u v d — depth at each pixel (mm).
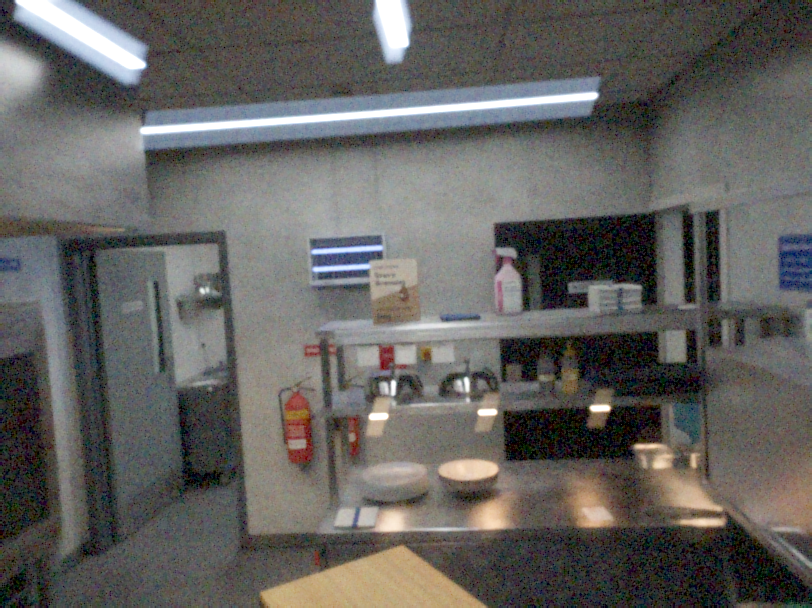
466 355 3960
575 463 2787
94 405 4243
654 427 3803
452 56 2692
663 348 3815
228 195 4002
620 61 2927
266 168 3970
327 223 3966
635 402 2288
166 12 2087
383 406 2362
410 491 2457
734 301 2525
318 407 4058
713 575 2166
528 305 3780
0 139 1943
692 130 3113
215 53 2493
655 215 3762
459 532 2189
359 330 2325
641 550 2178
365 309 3988
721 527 2119
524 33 2471
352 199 3943
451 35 2440
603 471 2670
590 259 3747
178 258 5854
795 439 1415
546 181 3844
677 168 3337
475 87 3204
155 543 4358
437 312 3954
